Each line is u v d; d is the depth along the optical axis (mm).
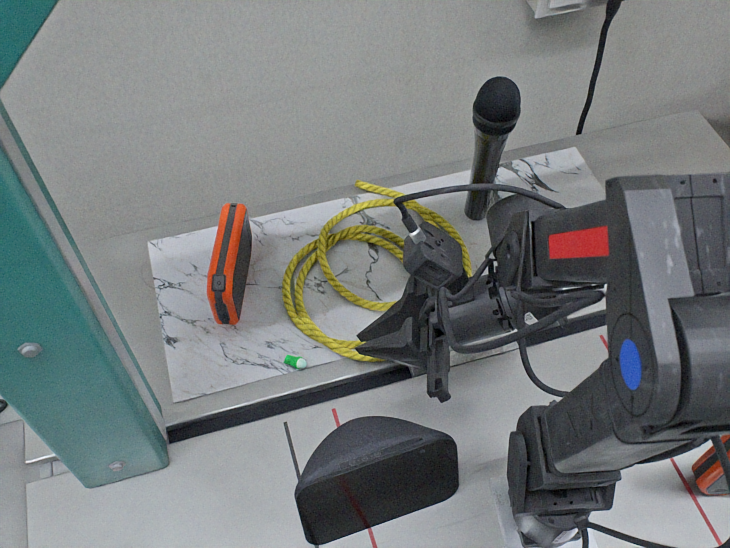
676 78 1050
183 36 760
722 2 955
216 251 743
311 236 850
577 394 462
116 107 805
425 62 886
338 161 979
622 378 347
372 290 805
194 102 831
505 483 670
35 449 695
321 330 774
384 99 914
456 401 728
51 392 523
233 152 910
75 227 932
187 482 677
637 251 324
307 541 633
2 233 388
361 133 950
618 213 341
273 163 946
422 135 987
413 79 902
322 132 928
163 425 688
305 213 870
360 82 880
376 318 784
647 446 418
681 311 319
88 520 656
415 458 620
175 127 851
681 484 680
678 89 1071
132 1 712
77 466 626
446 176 908
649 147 942
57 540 646
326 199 885
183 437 715
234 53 795
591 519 660
